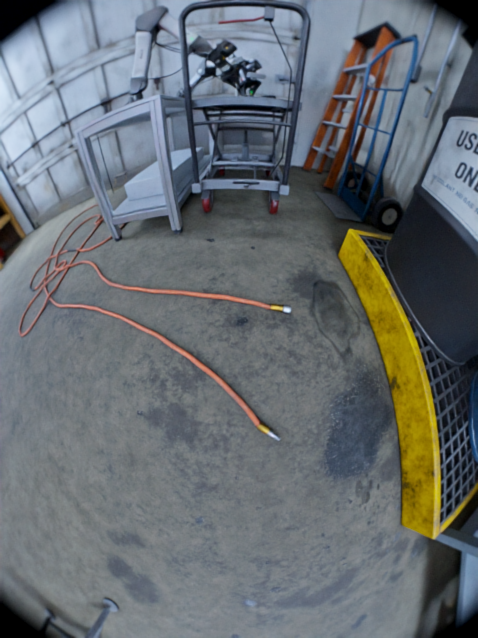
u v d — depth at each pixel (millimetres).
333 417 435
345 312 595
